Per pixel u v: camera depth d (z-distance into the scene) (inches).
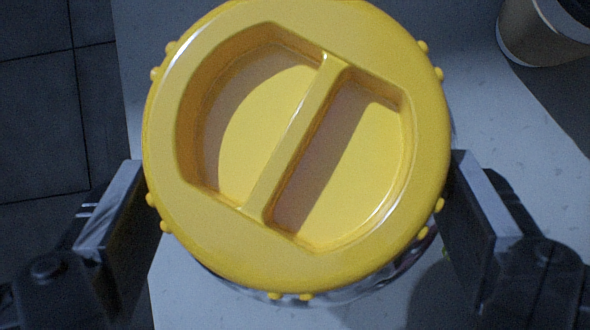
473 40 11.24
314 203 4.76
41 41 39.87
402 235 4.19
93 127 39.24
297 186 4.77
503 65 11.18
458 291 10.97
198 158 4.84
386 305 11.04
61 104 39.49
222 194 4.79
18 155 39.46
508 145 11.08
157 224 5.00
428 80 4.25
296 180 4.78
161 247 11.39
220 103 4.86
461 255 4.32
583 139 10.99
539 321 2.68
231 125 4.84
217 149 4.84
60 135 39.36
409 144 4.41
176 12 11.67
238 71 4.87
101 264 3.75
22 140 39.51
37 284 3.31
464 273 4.25
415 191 4.20
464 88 11.20
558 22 8.06
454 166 4.51
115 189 4.37
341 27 4.31
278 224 4.76
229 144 4.83
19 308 3.13
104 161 39.04
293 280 4.22
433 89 4.24
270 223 4.63
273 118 4.82
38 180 39.26
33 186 39.26
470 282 4.10
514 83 11.14
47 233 38.99
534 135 11.06
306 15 4.34
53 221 39.01
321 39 4.32
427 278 11.02
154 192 4.35
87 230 3.87
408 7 11.37
